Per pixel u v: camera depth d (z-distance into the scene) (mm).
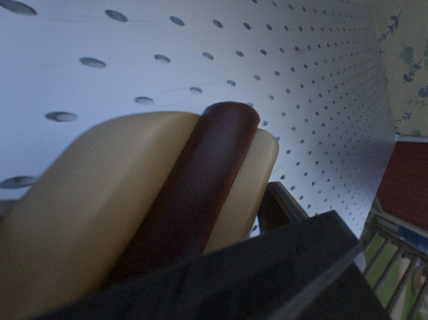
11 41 78
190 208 61
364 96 361
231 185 75
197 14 122
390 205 1382
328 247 50
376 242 1936
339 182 271
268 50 165
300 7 203
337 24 271
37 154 81
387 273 1293
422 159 796
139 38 102
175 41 113
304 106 203
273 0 172
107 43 94
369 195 380
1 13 77
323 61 237
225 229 72
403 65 437
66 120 91
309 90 211
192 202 62
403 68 442
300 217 72
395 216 1478
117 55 96
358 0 338
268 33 166
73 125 86
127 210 52
